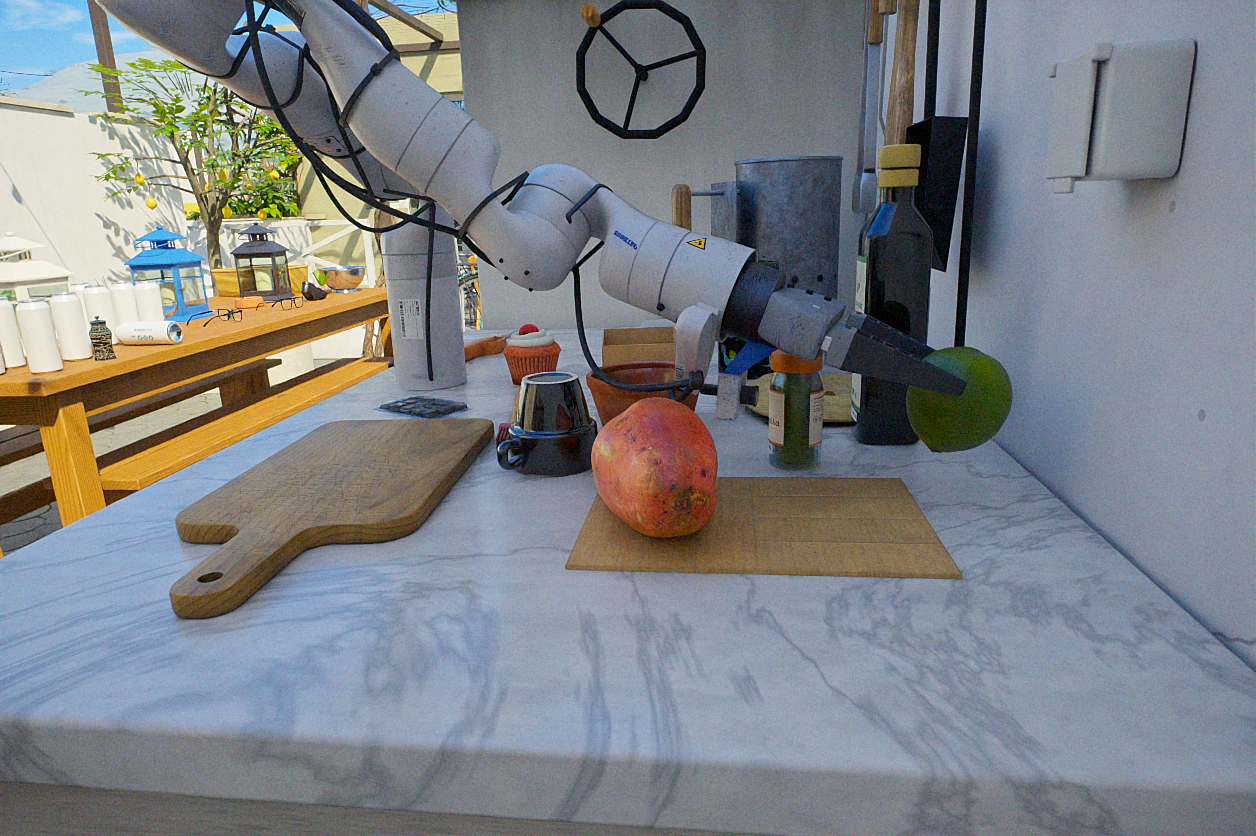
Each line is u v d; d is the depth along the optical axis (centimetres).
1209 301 40.5
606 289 61.2
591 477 65.5
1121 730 32.4
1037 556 48.3
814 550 49.5
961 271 67.8
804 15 130.2
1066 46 57.4
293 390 300.6
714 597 44.7
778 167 112.6
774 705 34.9
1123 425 49.3
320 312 294.8
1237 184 38.2
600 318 148.1
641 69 129.6
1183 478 42.8
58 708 36.5
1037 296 63.0
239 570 46.7
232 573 46.3
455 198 59.8
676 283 57.6
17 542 278.4
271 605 45.7
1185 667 36.5
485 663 39.0
